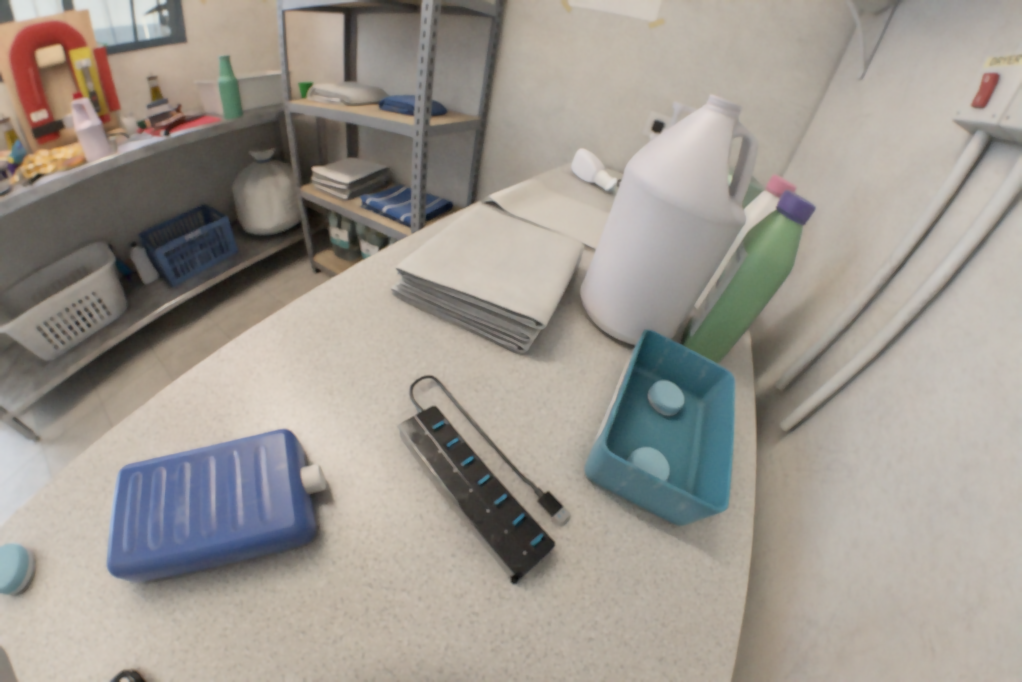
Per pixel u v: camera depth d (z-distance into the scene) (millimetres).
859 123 436
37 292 893
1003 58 107
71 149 669
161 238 1408
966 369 158
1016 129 108
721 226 295
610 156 1088
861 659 132
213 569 177
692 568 238
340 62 1345
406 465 271
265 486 202
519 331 374
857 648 140
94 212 1028
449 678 166
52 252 908
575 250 487
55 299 770
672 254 326
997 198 137
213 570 176
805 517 280
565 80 1000
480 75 1120
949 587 104
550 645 189
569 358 395
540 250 474
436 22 749
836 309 387
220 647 144
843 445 277
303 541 198
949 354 179
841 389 318
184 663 128
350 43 1241
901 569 146
